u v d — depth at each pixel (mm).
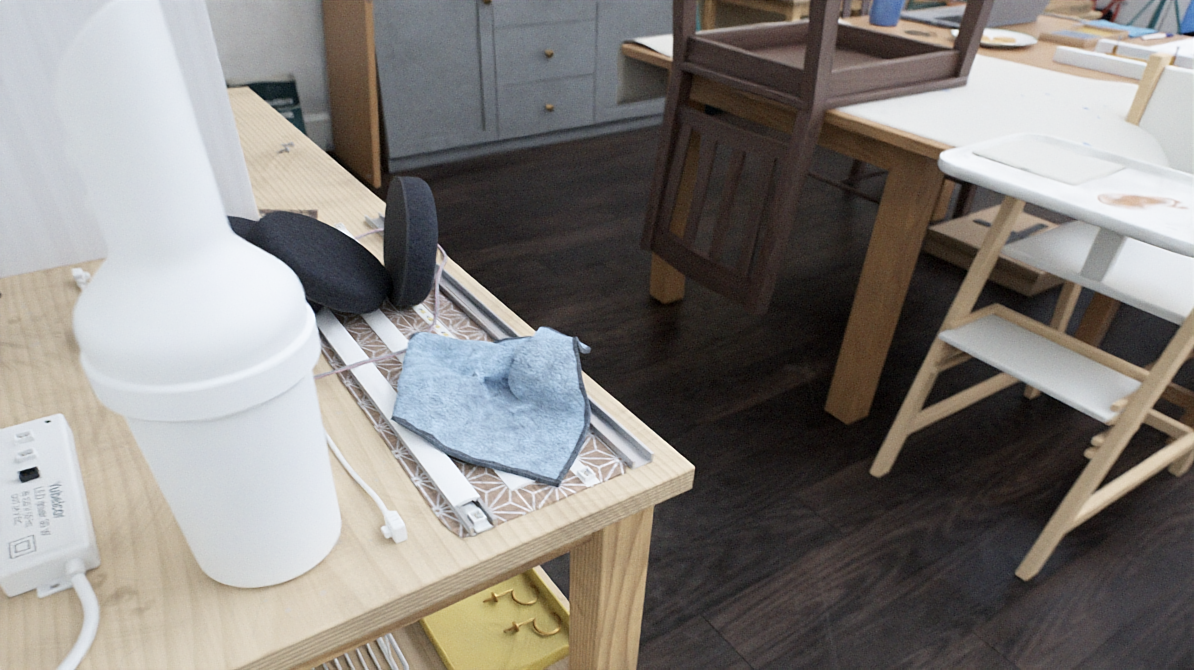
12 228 738
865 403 1798
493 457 537
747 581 1417
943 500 1605
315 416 422
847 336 1715
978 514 1573
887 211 1523
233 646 419
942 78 1600
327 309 699
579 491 524
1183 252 979
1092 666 1284
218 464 383
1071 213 1074
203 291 342
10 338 666
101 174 313
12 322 688
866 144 1522
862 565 1454
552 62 3199
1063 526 1364
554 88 3268
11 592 439
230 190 826
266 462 396
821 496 1607
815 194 3004
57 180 737
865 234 2703
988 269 1425
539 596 795
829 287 2371
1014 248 1393
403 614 460
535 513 507
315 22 3040
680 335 2121
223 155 804
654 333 2127
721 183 3080
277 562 438
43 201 740
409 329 689
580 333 2119
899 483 1645
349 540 484
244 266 359
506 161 3238
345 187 968
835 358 2042
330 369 638
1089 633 1338
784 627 1335
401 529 477
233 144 804
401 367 640
